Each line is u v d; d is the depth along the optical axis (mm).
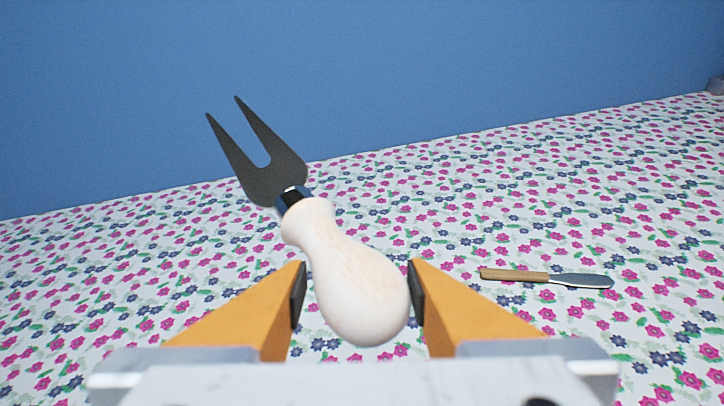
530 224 573
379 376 62
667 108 843
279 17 640
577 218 573
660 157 685
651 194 602
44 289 564
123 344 468
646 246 512
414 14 679
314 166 787
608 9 742
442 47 722
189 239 629
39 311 528
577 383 60
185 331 97
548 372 62
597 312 437
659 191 606
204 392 58
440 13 687
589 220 567
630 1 741
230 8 618
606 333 414
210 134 728
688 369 371
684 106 844
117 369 75
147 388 59
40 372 445
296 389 59
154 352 81
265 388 59
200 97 687
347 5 650
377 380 61
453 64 745
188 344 91
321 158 803
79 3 573
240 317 105
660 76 853
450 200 643
